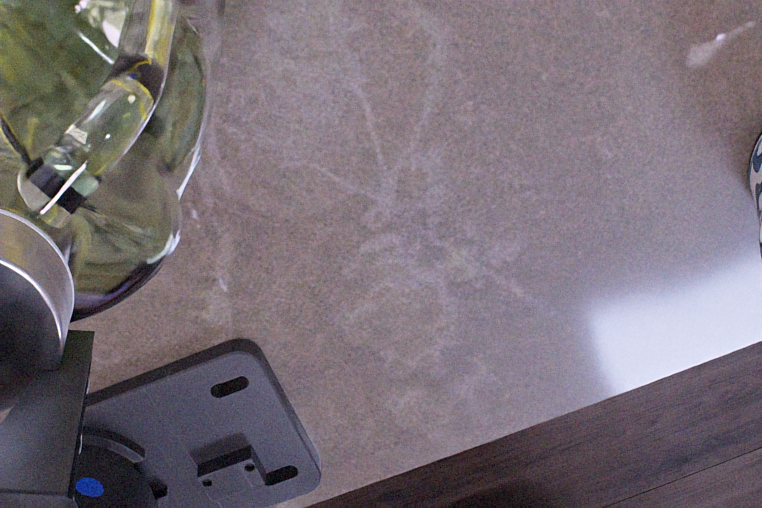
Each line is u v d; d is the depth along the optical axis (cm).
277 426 60.4
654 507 178.2
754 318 60.4
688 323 60.4
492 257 58.4
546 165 56.5
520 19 53.6
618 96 55.3
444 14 53.4
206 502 62.1
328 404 61.3
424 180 56.6
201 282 58.2
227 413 60.0
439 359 60.5
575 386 61.5
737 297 59.9
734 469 176.1
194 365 58.9
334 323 59.4
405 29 53.6
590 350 60.7
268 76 54.2
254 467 60.4
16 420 28.1
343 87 54.5
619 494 176.8
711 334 60.7
